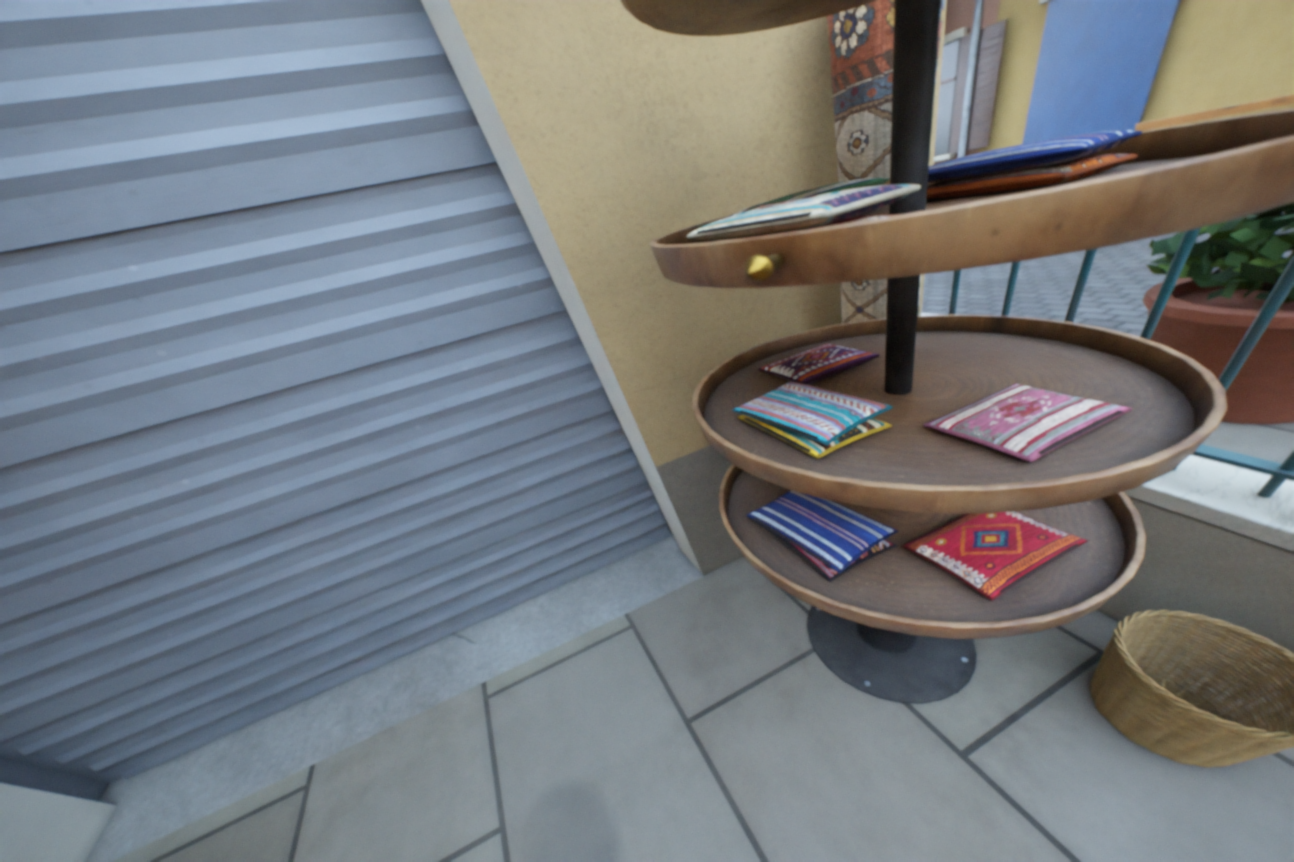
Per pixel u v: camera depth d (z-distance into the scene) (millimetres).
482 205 769
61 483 731
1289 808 651
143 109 566
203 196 625
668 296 796
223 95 586
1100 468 377
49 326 633
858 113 656
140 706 996
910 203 418
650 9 373
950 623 479
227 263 672
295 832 894
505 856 790
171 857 900
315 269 723
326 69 609
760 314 898
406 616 1175
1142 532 530
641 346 824
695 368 899
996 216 230
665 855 746
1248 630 684
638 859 749
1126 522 564
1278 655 658
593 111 612
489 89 556
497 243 808
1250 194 223
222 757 1075
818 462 468
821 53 696
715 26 444
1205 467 752
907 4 333
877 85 622
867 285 817
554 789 868
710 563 1259
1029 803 712
